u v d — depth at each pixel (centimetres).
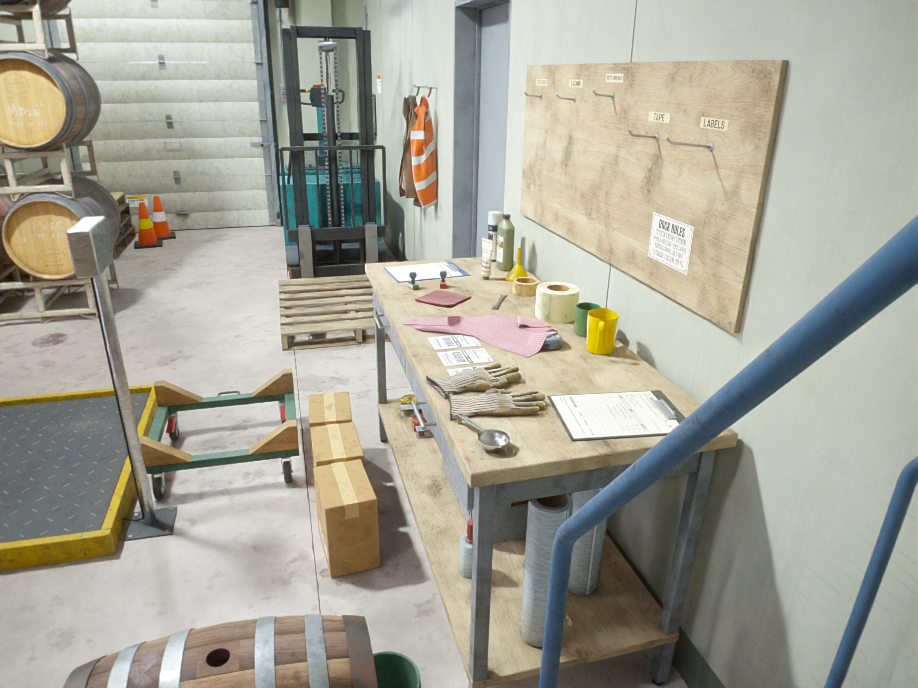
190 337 439.2
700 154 160.8
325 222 563.8
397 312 229.2
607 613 189.1
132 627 207.0
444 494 242.8
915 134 106.1
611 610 190.2
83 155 681.1
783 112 134.8
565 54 233.0
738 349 156.4
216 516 261.8
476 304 238.6
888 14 108.3
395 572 234.4
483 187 393.6
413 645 203.9
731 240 152.6
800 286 135.1
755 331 149.9
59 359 401.7
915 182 107.1
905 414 113.1
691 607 185.4
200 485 281.4
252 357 410.0
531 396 165.2
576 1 220.5
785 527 145.4
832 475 130.8
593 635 181.3
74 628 205.5
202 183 725.3
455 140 391.0
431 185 436.7
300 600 220.6
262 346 426.8
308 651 111.9
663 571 199.1
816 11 123.3
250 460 274.9
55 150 436.4
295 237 519.0
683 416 161.1
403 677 180.1
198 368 393.3
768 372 42.3
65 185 429.1
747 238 147.1
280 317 448.0
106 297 217.5
